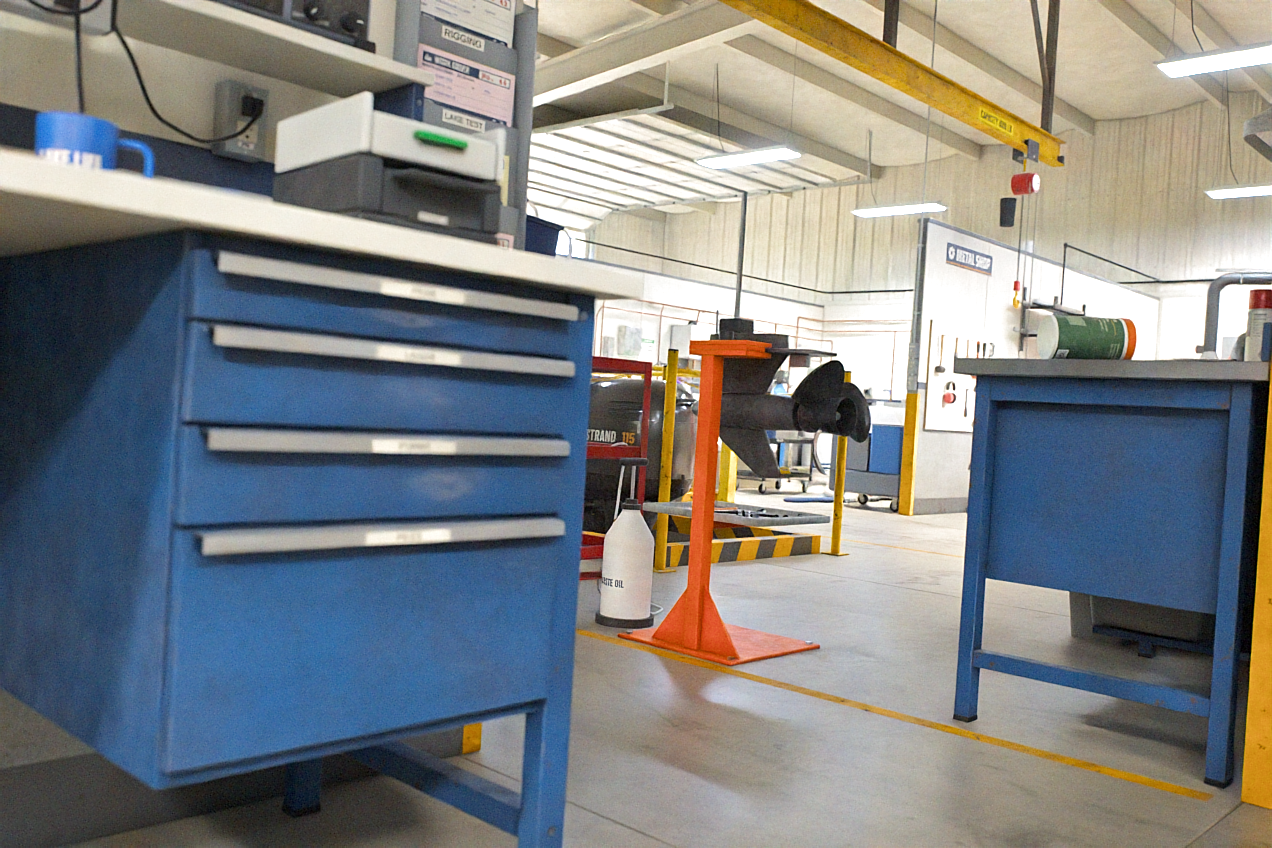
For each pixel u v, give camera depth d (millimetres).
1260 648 2222
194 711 1073
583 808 1981
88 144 1175
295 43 1595
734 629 3666
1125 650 3786
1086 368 2502
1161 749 2589
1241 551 2316
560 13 10283
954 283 9331
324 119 1328
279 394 1120
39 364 1320
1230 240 12501
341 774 2025
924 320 8995
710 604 3295
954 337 9328
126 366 1144
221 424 1644
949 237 9225
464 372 1289
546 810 1443
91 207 968
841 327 16000
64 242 1235
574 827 1885
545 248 8046
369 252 1161
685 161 13238
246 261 1061
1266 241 12247
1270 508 2218
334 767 2013
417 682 1264
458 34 2098
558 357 1422
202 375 1060
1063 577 2622
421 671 1267
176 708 1059
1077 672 2543
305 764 1857
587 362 1453
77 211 997
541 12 10276
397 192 1291
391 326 1213
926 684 3100
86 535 1203
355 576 1197
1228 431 2387
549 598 1407
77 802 1687
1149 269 13091
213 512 1076
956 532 7784
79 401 1230
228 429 1082
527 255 1316
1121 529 2534
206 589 1075
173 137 1738
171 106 1734
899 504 9052
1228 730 2320
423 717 1273
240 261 1057
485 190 1326
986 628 4045
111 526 1157
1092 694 3104
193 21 1526
